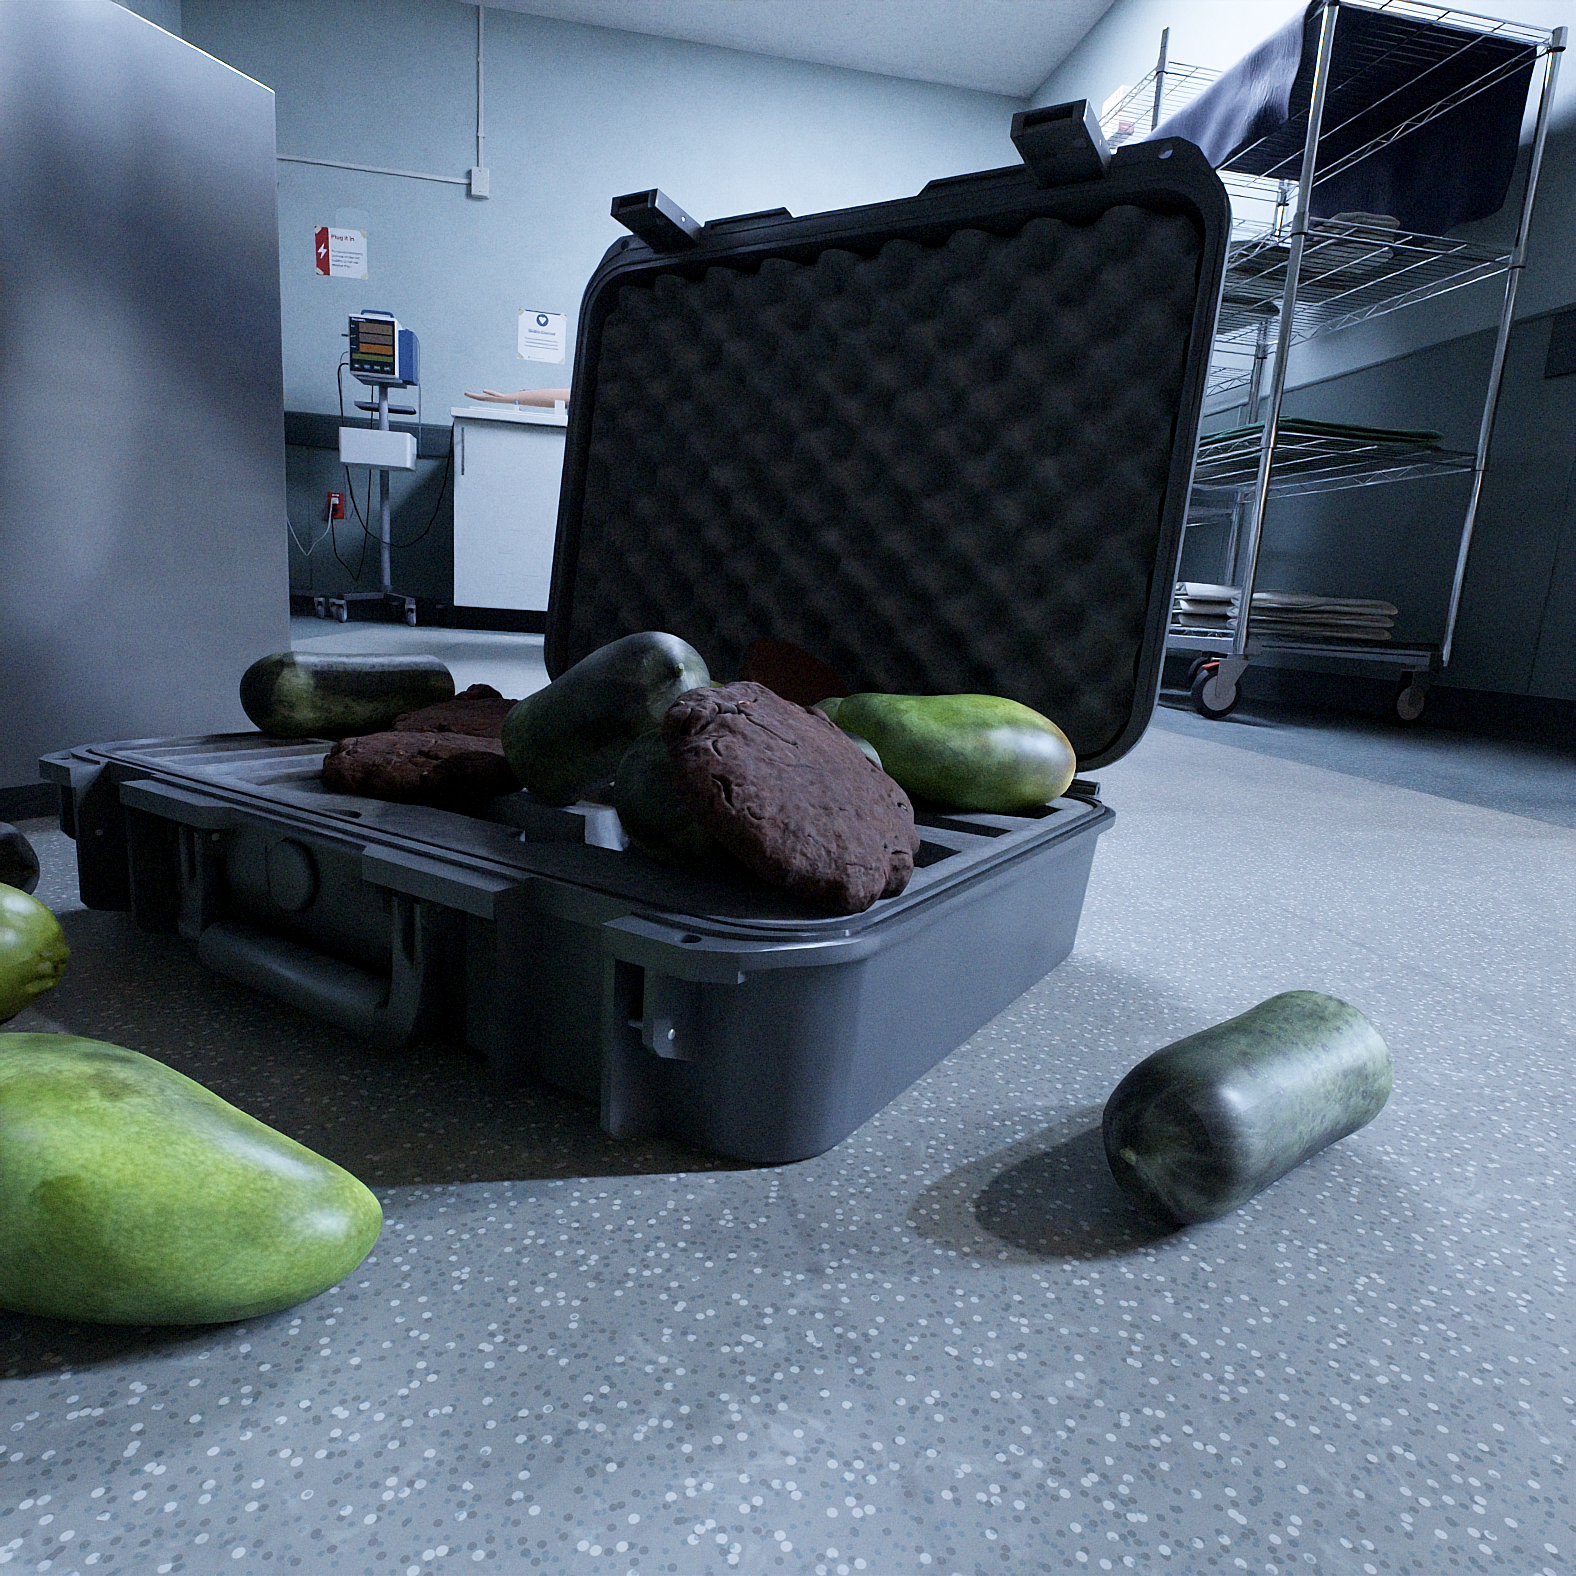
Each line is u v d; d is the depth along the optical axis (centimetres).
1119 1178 32.7
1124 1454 23.8
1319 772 148.4
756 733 35.8
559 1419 23.7
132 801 47.8
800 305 74.2
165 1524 20.5
